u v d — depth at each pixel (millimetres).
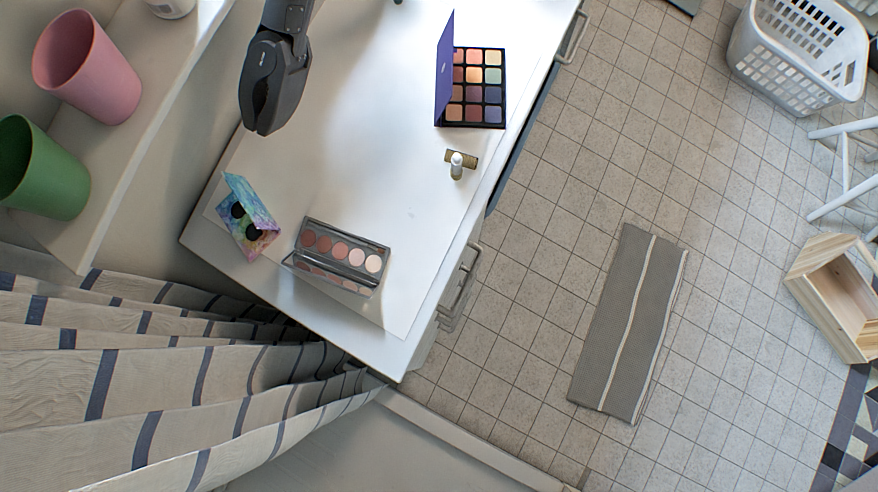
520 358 1626
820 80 1471
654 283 1656
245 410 593
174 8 465
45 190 387
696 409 1592
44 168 377
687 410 1592
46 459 263
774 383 1601
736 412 1589
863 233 1687
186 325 721
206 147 798
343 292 796
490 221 1698
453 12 759
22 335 342
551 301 1655
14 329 332
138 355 444
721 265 1671
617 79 1782
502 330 1641
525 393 1608
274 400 707
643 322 1635
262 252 807
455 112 836
